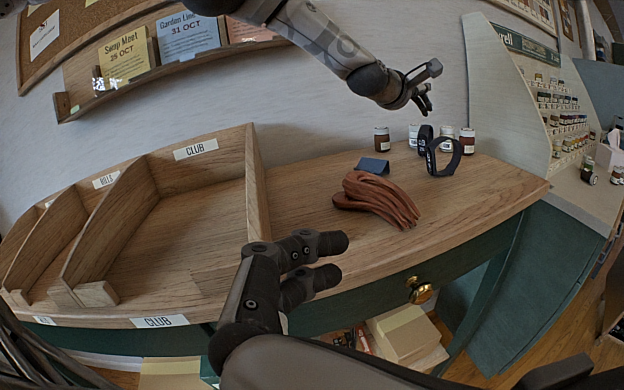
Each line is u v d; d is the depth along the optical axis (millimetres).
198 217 331
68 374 220
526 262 438
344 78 264
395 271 205
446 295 855
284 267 80
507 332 493
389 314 623
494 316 562
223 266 175
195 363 512
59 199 297
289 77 448
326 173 414
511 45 485
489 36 392
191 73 391
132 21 296
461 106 575
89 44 274
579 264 267
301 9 177
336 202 283
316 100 482
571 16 512
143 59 311
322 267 99
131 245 276
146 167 398
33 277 175
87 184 371
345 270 194
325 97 484
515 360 435
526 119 385
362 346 645
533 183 256
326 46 212
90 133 361
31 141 286
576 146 451
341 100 495
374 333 656
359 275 193
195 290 189
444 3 433
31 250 188
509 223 282
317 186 368
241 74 421
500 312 535
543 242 380
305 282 90
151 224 333
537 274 398
